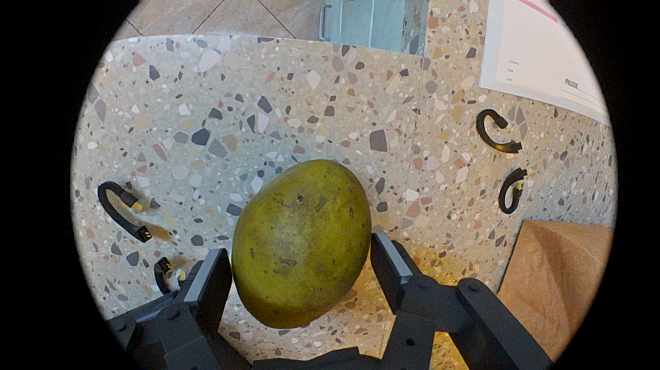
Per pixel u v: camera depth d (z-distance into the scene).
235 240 0.111
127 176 0.132
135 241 0.144
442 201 0.184
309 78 0.139
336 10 0.579
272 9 0.853
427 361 0.056
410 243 0.189
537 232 0.193
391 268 0.102
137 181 0.134
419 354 0.058
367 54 0.141
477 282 0.087
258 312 0.107
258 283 0.100
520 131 0.181
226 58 0.126
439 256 0.200
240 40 0.125
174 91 0.125
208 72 0.126
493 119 0.170
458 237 0.198
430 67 0.151
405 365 0.056
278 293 0.097
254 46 0.128
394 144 0.162
